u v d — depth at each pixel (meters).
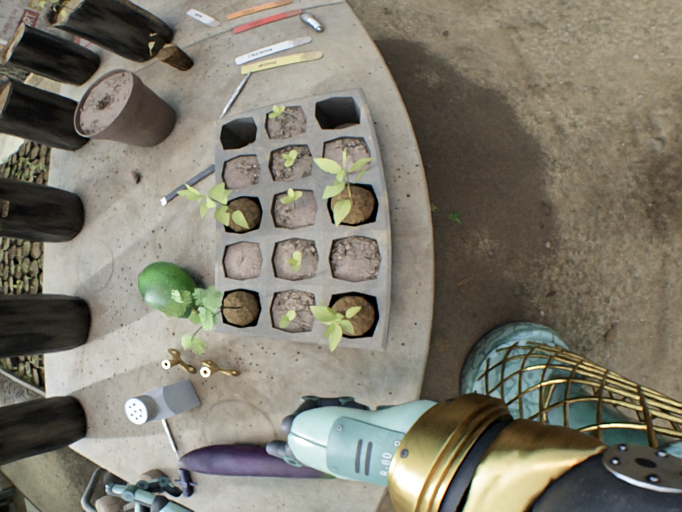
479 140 0.489
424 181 0.214
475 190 0.563
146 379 0.498
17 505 3.344
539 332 0.391
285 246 0.283
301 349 0.327
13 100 0.410
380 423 0.113
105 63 0.514
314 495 0.314
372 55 0.196
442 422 0.076
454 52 0.377
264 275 0.299
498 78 0.308
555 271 0.398
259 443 0.367
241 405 0.384
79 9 0.273
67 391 0.668
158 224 0.455
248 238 0.306
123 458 0.556
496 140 0.440
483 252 0.589
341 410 0.139
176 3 0.360
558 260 0.382
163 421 0.471
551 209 0.361
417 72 0.539
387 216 0.211
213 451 0.373
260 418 0.366
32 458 2.750
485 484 0.050
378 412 0.121
